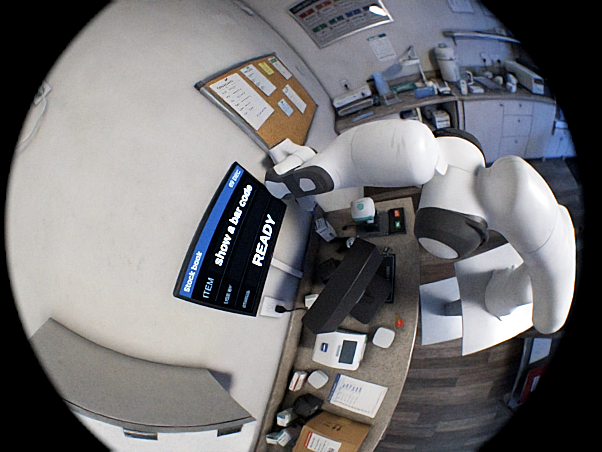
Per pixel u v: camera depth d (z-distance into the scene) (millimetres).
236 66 506
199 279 329
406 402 581
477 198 115
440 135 160
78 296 115
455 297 821
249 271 443
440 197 154
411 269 515
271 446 307
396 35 625
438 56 532
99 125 158
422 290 1048
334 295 323
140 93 236
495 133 578
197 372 283
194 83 381
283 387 507
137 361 177
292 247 712
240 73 535
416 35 519
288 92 828
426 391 546
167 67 280
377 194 1812
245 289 423
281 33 896
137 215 277
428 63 731
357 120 1223
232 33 488
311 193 333
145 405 76
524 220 54
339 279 335
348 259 345
